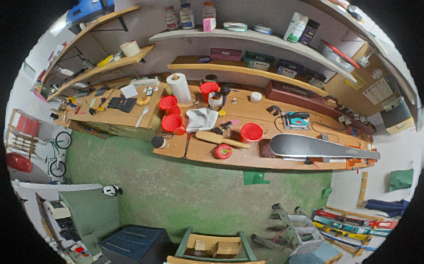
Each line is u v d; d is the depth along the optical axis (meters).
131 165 1.361
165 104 0.568
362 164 0.510
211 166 1.378
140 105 0.603
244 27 0.219
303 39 0.223
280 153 0.443
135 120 0.594
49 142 0.837
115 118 0.603
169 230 1.066
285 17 0.172
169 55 0.505
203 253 0.784
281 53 0.394
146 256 0.423
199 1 0.154
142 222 1.079
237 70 0.465
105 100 0.663
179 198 1.241
